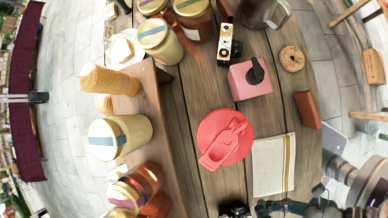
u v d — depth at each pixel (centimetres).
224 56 33.6
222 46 33.4
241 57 39.3
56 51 160.9
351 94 93.9
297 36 35.0
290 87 37.3
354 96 93.0
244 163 43.0
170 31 29.3
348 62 91.0
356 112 86.4
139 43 28.6
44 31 173.1
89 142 19.1
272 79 38.2
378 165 23.6
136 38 28.6
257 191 40.6
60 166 177.2
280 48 36.7
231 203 43.4
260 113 39.7
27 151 139.8
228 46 33.1
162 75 35.5
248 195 42.2
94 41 141.8
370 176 25.1
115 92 23.1
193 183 45.1
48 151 184.0
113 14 43.2
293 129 38.1
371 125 78.0
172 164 29.9
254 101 39.7
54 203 209.5
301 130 37.5
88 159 157.1
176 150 45.1
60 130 167.0
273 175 39.6
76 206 181.3
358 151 94.6
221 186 43.5
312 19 95.8
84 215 179.1
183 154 44.8
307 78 35.8
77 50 148.8
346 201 33.8
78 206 179.4
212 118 23.0
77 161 163.2
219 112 23.0
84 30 144.8
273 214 40.9
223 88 41.1
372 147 87.7
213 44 40.4
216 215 44.7
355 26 61.8
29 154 142.8
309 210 19.2
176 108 44.0
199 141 23.9
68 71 154.5
